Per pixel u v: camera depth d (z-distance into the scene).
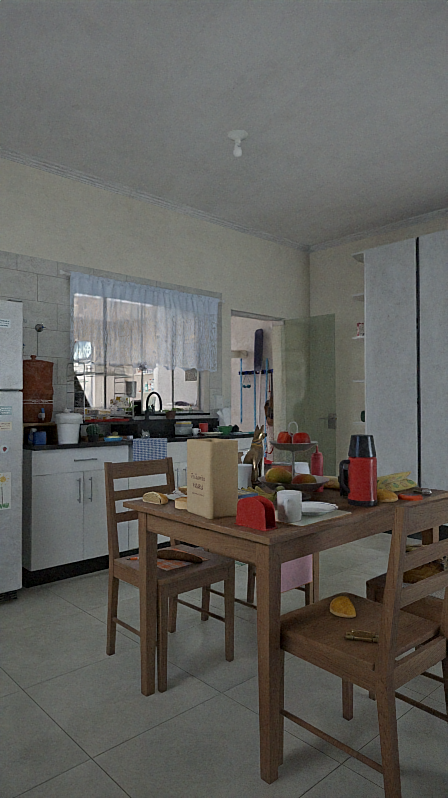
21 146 3.675
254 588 3.047
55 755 1.721
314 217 5.077
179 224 4.786
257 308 5.468
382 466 4.697
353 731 1.843
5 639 2.579
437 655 1.575
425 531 2.328
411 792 1.552
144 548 2.073
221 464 1.803
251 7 2.399
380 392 4.718
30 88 3.005
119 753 1.730
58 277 3.985
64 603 3.048
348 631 1.612
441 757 1.706
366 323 4.831
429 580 1.498
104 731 1.847
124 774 1.631
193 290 4.877
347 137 3.564
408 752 1.731
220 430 4.501
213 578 2.285
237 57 2.743
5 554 3.002
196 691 2.104
